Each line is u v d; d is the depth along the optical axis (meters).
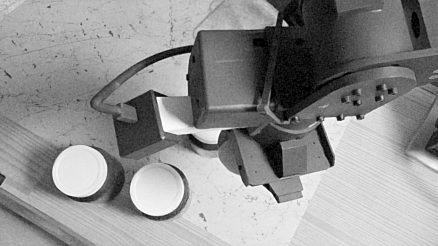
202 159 0.692
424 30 0.231
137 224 0.666
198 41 0.284
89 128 0.709
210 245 0.656
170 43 0.749
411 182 0.679
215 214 0.668
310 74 0.288
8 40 0.754
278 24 0.281
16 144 0.703
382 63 0.217
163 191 0.570
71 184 0.574
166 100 0.317
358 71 0.225
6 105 0.721
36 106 0.720
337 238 0.657
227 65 0.281
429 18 0.229
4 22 0.764
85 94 0.725
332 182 0.680
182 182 0.585
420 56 0.214
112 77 0.733
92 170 0.579
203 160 0.692
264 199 0.674
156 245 0.657
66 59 0.743
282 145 0.364
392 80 0.224
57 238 0.487
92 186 0.572
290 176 0.383
